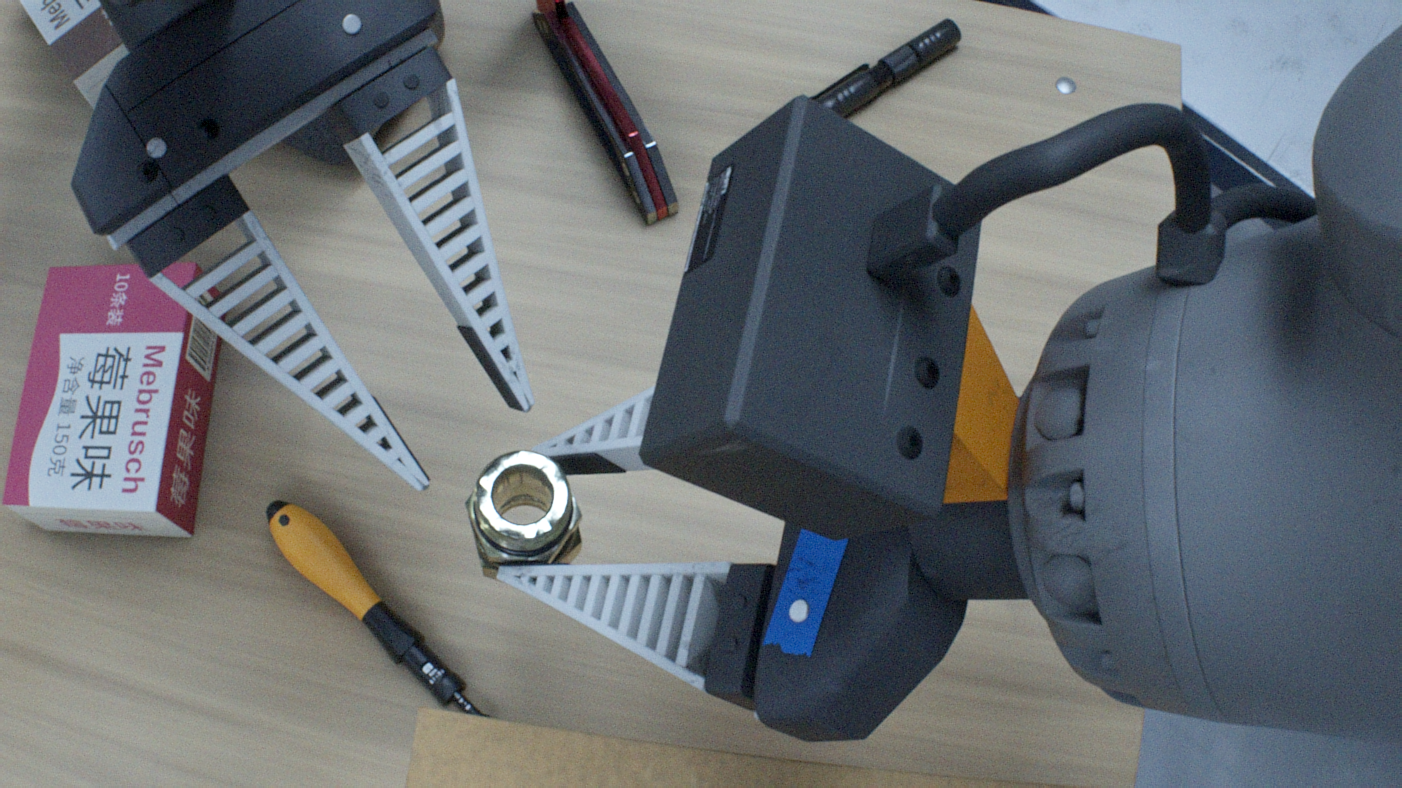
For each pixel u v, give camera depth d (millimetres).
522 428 585
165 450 536
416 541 565
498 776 433
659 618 331
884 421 206
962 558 271
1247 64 693
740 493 218
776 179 208
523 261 618
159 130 312
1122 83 654
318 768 526
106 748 528
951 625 291
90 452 535
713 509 569
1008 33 667
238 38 320
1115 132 181
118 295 565
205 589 557
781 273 202
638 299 609
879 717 293
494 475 366
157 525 547
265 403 592
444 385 594
